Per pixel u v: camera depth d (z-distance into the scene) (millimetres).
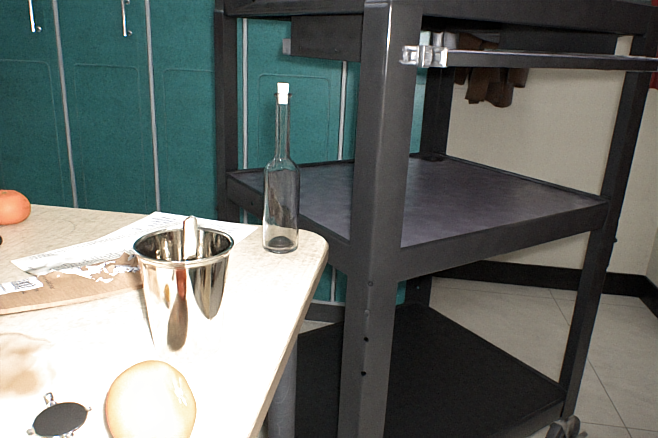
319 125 1715
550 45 1152
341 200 1055
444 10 708
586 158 2137
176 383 298
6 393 344
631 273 2250
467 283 2322
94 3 1702
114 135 1828
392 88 691
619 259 2239
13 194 636
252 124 1746
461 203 1074
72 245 588
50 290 468
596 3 883
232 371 379
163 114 1780
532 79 2078
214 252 412
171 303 364
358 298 798
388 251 772
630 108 1030
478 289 2269
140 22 1699
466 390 1270
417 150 1694
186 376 371
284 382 672
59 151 1877
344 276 1861
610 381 1669
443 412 1190
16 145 1894
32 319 434
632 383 1664
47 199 1942
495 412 1198
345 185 1167
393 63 681
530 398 1252
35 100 1832
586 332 1196
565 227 1024
